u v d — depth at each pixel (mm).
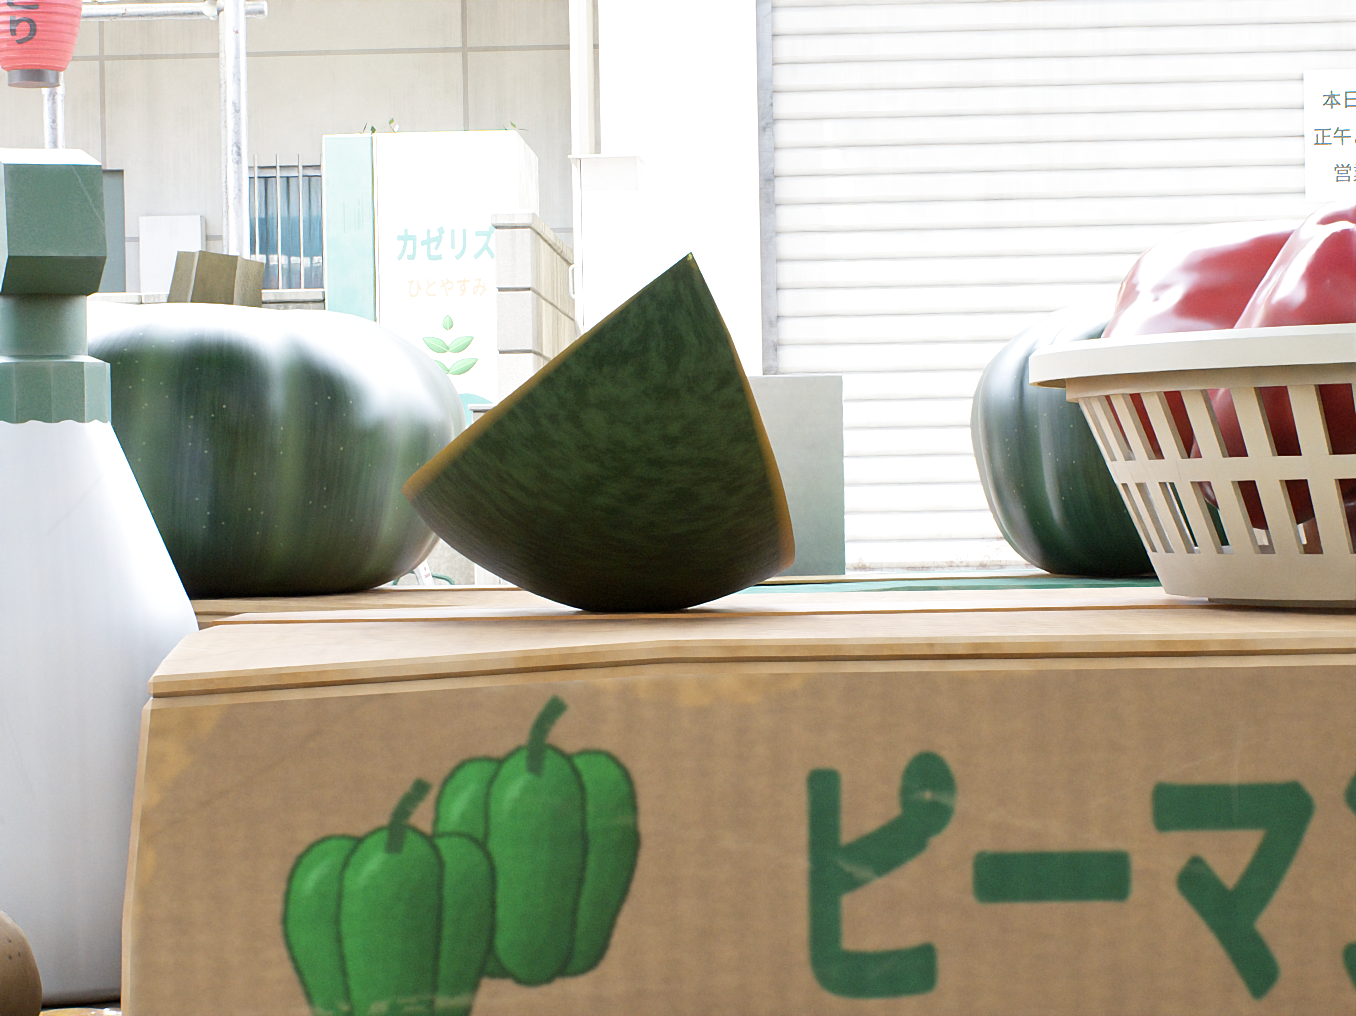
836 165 10610
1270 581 720
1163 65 10568
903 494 10606
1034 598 836
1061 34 10580
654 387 721
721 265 10523
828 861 634
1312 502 703
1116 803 632
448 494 751
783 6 10630
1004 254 10605
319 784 642
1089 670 631
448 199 12316
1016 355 1023
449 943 638
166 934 642
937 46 10595
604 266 8585
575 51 10705
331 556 1004
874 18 10602
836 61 10624
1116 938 632
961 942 633
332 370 1000
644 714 636
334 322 1032
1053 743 632
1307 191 10548
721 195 10522
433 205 12318
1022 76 10585
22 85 7756
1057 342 1008
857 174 10624
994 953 633
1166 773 631
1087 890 632
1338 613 721
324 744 642
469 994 638
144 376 982
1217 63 10561
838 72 10608
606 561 750
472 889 638
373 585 1039
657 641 638
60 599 837
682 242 10528
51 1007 837
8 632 833
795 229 10627
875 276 10606
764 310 10589
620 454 728
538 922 637
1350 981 630
